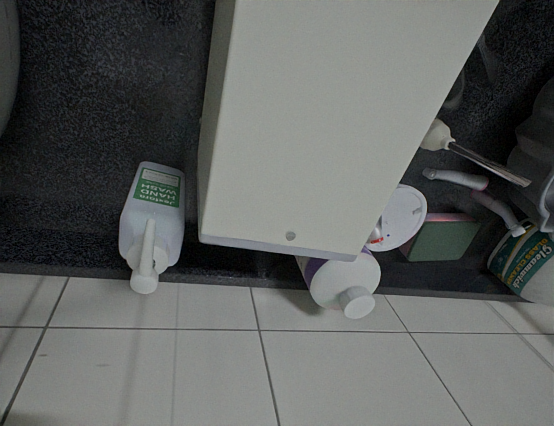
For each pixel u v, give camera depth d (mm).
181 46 270
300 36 147
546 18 307
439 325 419
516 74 338
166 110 300
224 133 170
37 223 351
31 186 323
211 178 185
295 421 263
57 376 245
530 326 474
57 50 257
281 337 334
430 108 181
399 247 475
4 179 314
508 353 408
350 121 178
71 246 342
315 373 307
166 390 257
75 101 282
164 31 261
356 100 171
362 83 166
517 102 359
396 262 496
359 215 223
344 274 299
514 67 333
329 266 300
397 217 394
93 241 357
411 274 478
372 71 163
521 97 356
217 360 292
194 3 253
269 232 219
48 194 332
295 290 402
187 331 310
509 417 323
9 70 191
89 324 289
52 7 240
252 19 140
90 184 333
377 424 280
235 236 216
